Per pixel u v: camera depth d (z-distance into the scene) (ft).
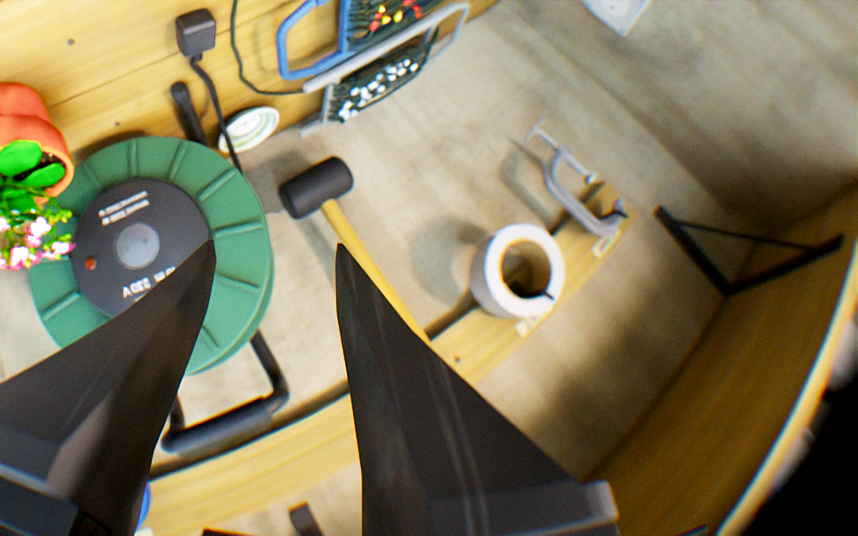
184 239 1.183
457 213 1.637
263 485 0.996
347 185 1.717
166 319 0.256
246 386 1.339
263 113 1.914
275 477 1.011
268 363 1.184
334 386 1.262
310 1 1.411
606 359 0.934
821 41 0.600
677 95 1.325
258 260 1.116
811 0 0.631
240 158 2.140
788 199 0.719
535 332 1.111
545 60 2.053
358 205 1.809
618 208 1.220
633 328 0.961
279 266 1.692
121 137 1.674
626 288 1.089
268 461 1.062
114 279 1.135
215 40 1.392
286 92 1.906
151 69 1.485
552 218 1.453
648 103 1.505
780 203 0.756
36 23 1.186
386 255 1.603
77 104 1.457
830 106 0.561
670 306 0.933
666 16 1.330
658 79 1.428
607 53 1.726
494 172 1.714
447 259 1.504
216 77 1.657
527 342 1.131
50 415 0.165
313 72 1.690
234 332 0.982
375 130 2.070
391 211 1.742
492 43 2.250
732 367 0.494
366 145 2.023
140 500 0.204
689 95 1.257
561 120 1.770
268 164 2.080
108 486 0.172
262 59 1.701
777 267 0.602
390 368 0.178
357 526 0.833
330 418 1.133
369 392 0.192
